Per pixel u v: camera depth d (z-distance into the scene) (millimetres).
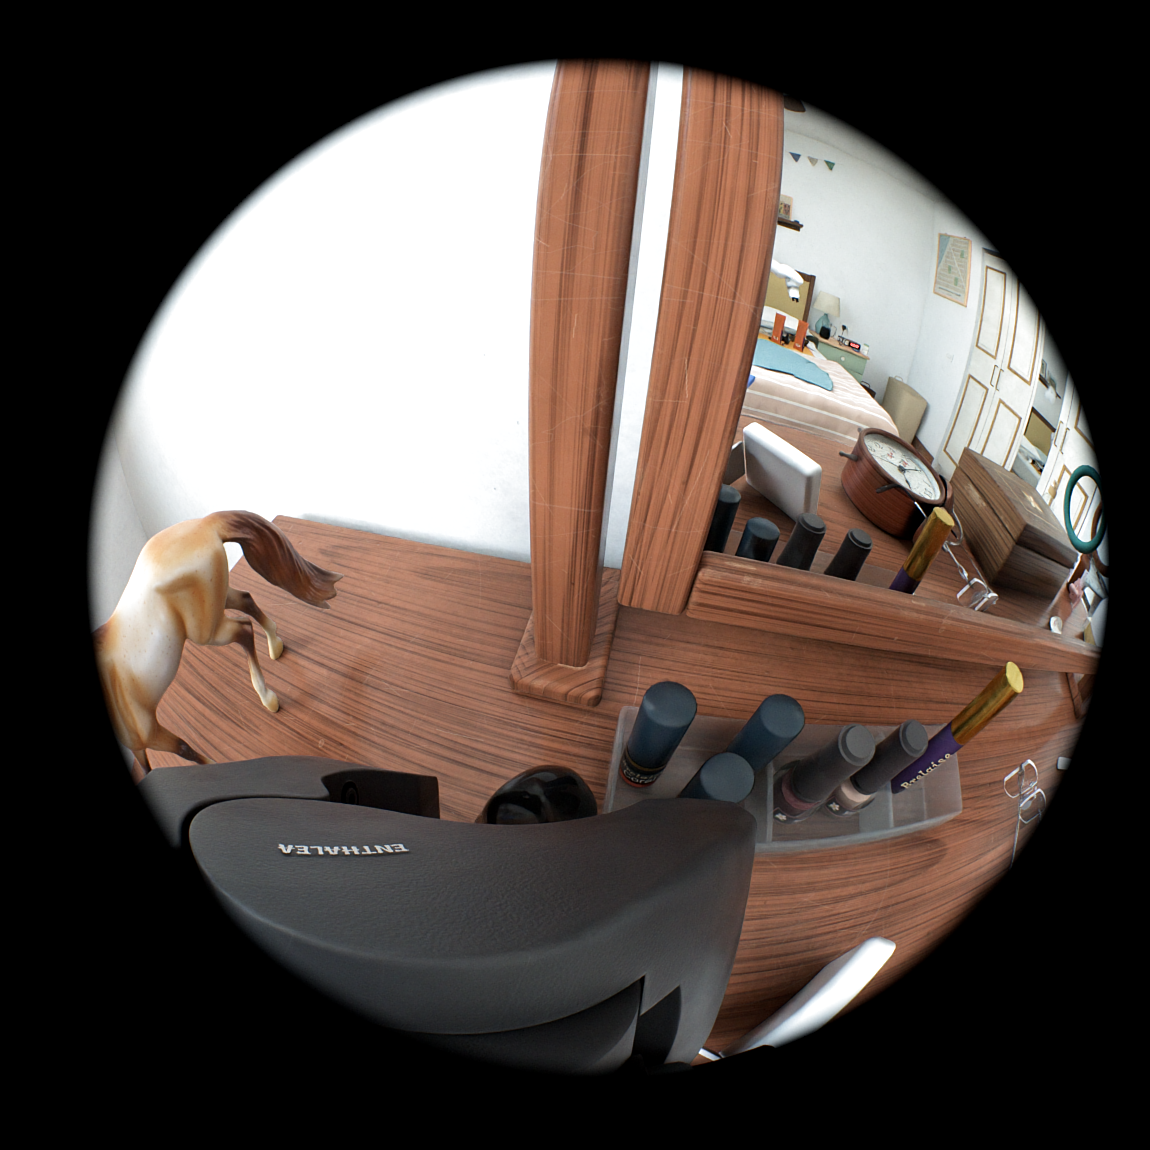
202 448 301
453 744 198
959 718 136
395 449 271
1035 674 232
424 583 273
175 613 108
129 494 422
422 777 104
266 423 269
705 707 225
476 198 150
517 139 122
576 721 215
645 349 202
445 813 171
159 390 245
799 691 233
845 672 244
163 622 100
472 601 266
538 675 217
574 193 81
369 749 187
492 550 320
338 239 163
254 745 170
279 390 246
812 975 104
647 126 67
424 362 224
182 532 116
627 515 276
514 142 123
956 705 220
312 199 134
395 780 91
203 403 258
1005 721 202
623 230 88
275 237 151
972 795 164
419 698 214
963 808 159
